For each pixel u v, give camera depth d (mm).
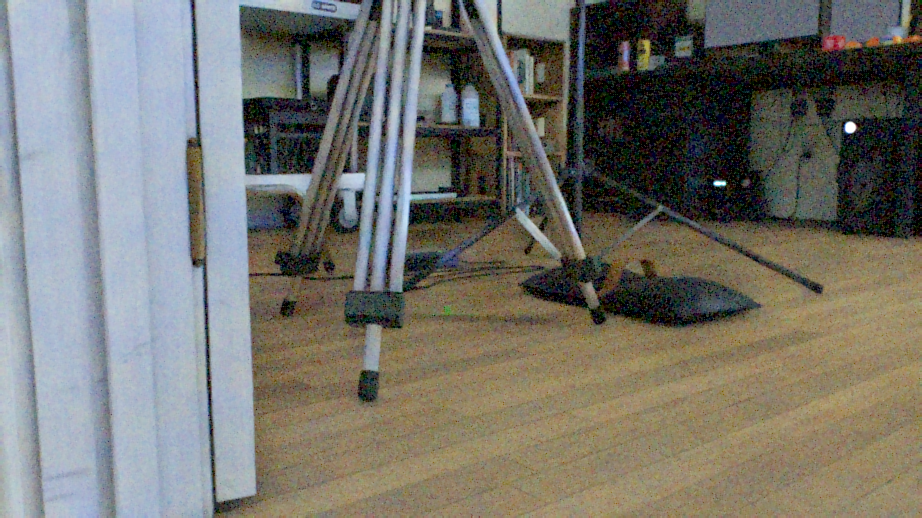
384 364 1201
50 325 585
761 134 4235
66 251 587
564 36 4761
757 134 4253
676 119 3864
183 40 631
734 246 1882
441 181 4278
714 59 3631
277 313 1604
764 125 4218
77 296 595
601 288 1681
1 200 564
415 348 1303
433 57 4163
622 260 1675
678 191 3889
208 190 653
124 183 598
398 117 1128
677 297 1487
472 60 4222
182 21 629
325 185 1469
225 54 648
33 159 567
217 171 655
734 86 4044
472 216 4332
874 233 3320
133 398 618
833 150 3949
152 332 633
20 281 574
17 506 610
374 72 3943
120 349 608
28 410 586
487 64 1371
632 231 1967
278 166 3277
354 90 1400
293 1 3024
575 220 2018
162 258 632
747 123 4153
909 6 3630
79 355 600
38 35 561
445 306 1672
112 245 597
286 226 3702
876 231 3413
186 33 632
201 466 676
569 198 4872
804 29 3738
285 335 1402
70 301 592
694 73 3720
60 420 596
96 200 597
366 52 1375
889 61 3281
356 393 1051
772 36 3862
